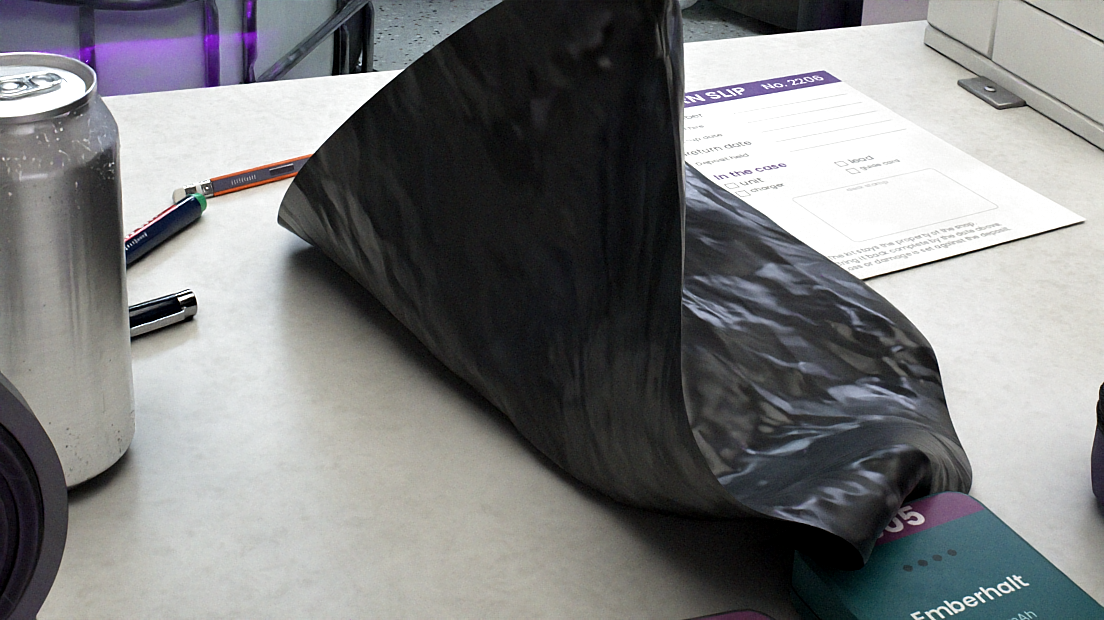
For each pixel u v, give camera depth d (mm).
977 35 893
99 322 465
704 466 416
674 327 440
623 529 481
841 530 414
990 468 522
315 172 576
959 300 637
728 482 488
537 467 510
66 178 444
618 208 498
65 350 456
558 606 444
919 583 431
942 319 621
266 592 440
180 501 478
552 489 499
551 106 521
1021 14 854
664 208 469
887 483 441
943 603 423
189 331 577
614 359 475
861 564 422
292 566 453
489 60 524
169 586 439
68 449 464
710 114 815
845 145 787
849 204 720
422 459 510
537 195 523
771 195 725
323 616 433
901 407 539
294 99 803
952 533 454
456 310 532
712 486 417
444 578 453
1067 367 588
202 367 554
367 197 557
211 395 537
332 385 549
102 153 456
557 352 504
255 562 453
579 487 501
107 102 783
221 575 446
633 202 490
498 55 523
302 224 601
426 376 559
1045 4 835
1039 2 839
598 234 504
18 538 247
